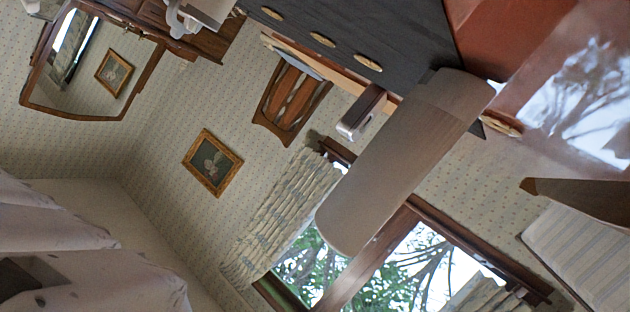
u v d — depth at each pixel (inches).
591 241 22.88
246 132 118.48
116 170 151.39
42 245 2.62
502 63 5.13
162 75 135.87
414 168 6.53
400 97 16.52
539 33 3.72
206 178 124.60
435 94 6.48
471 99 6.14
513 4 3.48
